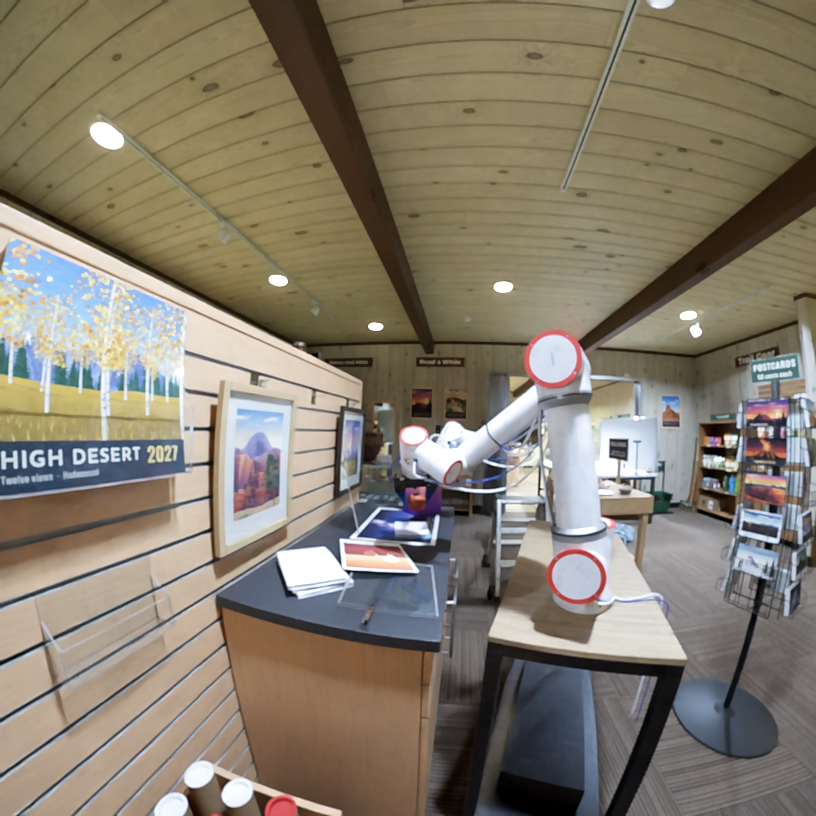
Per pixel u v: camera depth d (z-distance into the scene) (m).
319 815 0.345
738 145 0.846
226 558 0.610
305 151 1.248
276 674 0.538
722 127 0.797
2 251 0.176
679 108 0.792
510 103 0.969
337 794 0.503
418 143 1.237
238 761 0.489
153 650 0.372
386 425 4.967
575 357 0.531
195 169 1.228
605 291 2.693
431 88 0.926
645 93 0.779
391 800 0.486
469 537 3.511
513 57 0.758
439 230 2.012
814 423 0.676
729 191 1.127
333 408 1.272
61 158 0.856
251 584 0.624
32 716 0.161
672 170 1.130
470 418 4.825
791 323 2.406
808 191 0.772
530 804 0.529
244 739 0.534
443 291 3.066
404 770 0.489
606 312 3.202
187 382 0.515
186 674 0.428
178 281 2.511
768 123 0.683
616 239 1.850
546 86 0.860
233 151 1.167
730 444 3.322
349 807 0.497
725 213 1.295
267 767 0.530
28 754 0.140
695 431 4.325
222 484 0.574
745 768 0.499
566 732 0.708
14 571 0.195
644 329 3.559
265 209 1.683
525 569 0.851
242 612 0.538
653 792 0.542
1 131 0.572
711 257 1.554
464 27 0.662
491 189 1.552
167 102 0.800
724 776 0.505
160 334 0.416
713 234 1.491
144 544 0.400
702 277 1.753
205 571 0.538
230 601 0.543
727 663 1.018
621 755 0.716
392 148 1.270
